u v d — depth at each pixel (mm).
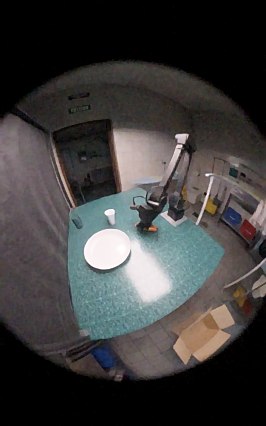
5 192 113
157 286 332
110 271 416
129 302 292
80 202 3236
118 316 244
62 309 198
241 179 888
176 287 308
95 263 442
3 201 107
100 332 178
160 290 315
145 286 342
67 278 372
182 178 464
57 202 621
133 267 423
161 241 520
